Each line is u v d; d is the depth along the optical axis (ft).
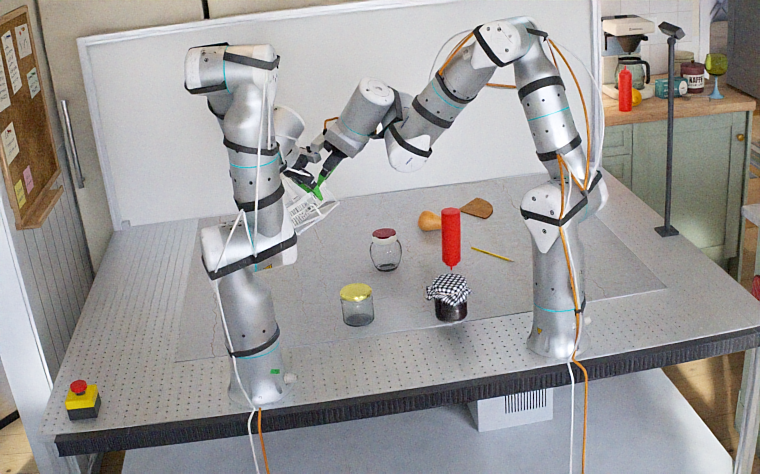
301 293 8.000
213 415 6.236
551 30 9.927
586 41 10.032
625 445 8.112
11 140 8.162
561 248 6.246
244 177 5.763
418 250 8.678
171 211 10.082
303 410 6.227
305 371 6.719
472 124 10.212
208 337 7.347
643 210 9.131
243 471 8.307
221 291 6.053
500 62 6.097
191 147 9.840
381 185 10.331
